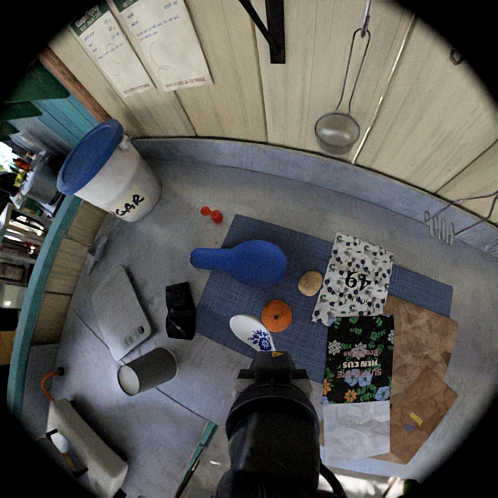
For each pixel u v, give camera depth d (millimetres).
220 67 216
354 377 268
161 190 480
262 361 138
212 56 198
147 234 447
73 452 223
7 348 664
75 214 436
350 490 648
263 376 126
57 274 413
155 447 280
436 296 276
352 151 287
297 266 355
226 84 246
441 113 140
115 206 374
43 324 377
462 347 230
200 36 168
